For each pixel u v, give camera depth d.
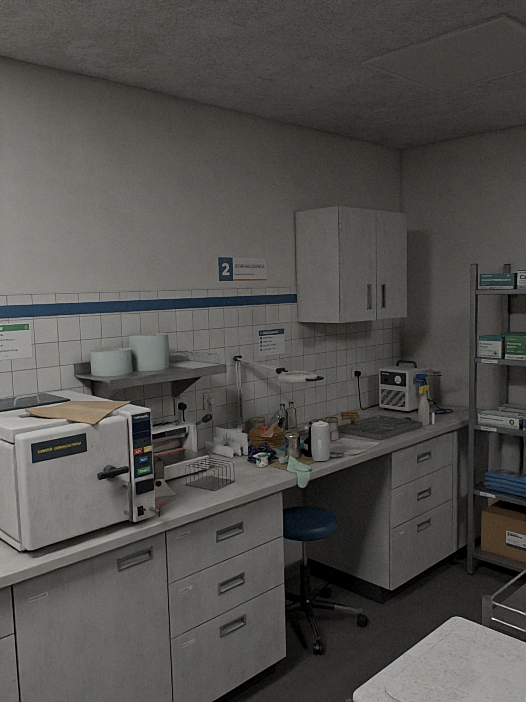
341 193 3.796
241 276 3.267
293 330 3.560
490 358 3.442
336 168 3.749
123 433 2.077
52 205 2.531
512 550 3.510
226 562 2.437
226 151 3.148
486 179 3.798
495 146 3.739
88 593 2.022
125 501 2.098
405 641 2.983
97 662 2.060
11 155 2.405
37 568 1.863
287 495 3.577
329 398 3.822
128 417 2.094
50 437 1.898
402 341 4.338
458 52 2.411
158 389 2.937
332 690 2.637
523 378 3.749
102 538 2.043
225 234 3.176
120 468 2.031
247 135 3.239
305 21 2.116
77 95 2.577
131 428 2.098
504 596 3.383
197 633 2.355
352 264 3.372
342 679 2.709
